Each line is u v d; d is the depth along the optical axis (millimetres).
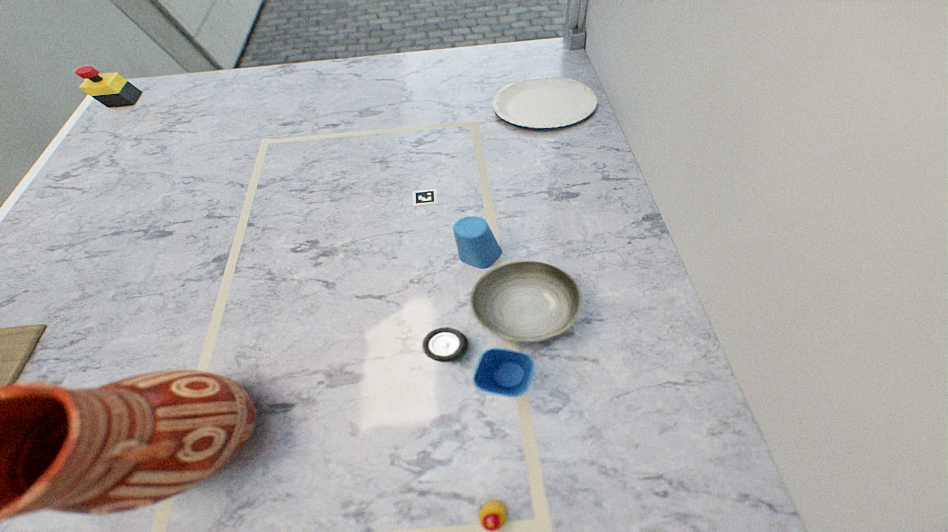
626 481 374
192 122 725
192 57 1940
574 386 425
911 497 240
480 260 489
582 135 648
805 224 289
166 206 609
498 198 582
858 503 282
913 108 203
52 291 532
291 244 554
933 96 193
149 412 301
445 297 494
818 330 293
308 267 531
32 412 292
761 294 353
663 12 447
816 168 271
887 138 219
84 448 251
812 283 291
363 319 483
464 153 640
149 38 1703
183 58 1878
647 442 391
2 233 596
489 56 795
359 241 551
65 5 1367
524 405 417
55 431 321
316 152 660
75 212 612
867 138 231
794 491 352
